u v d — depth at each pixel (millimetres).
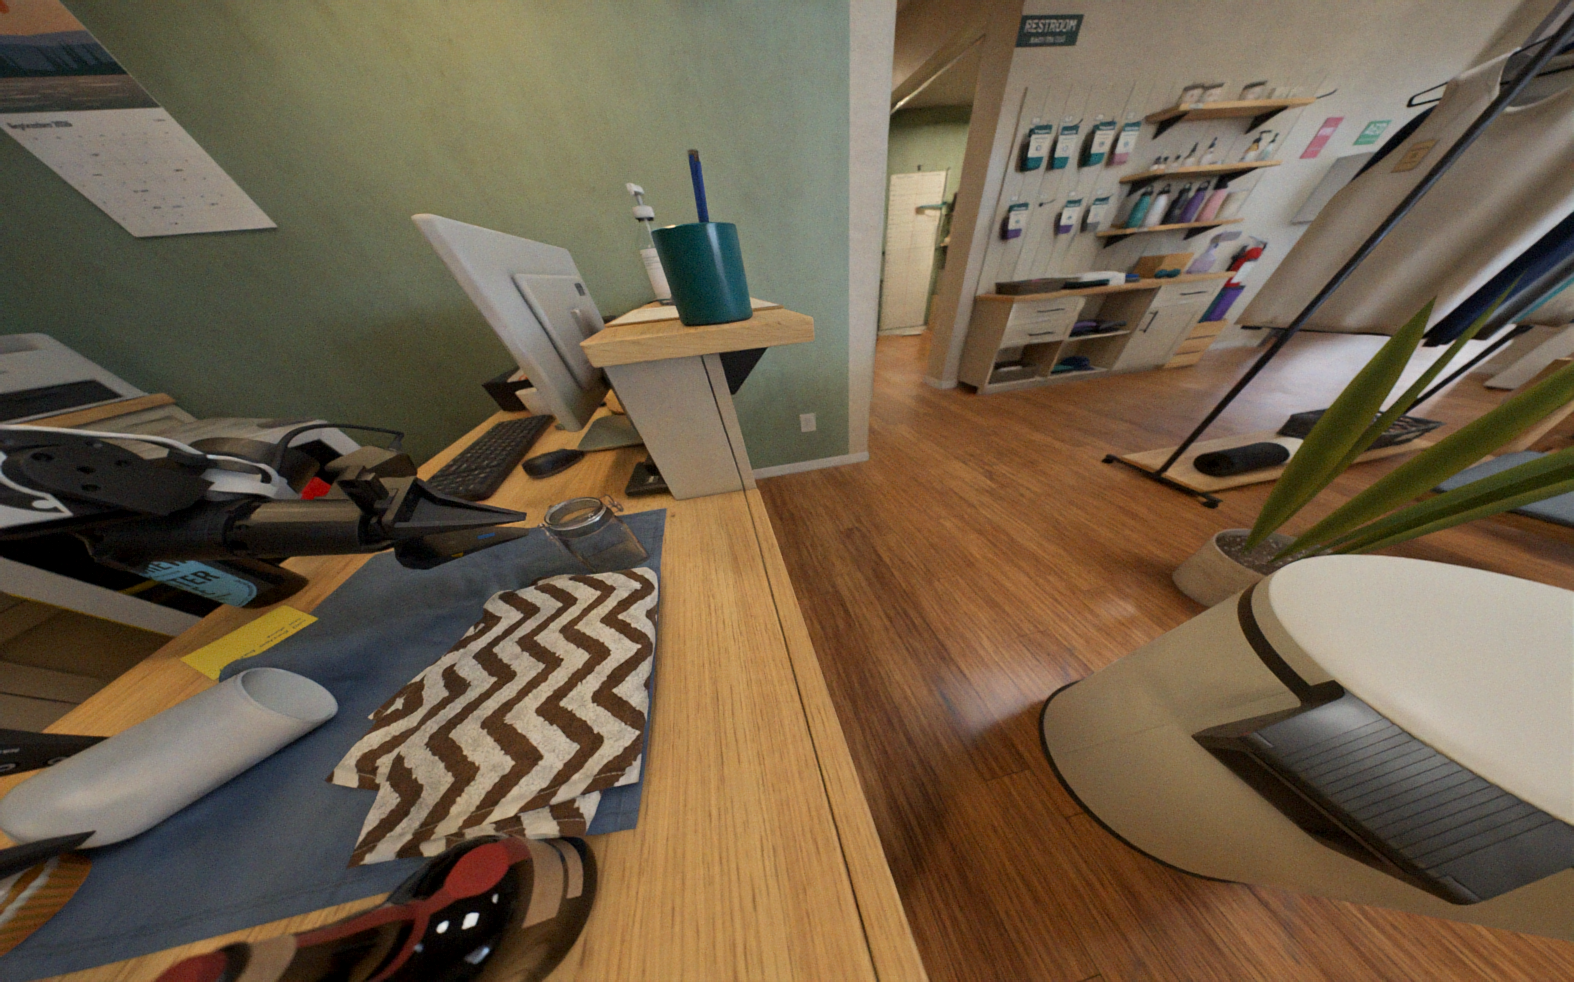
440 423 1321
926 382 2970
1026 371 2540
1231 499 1385
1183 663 451
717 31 812
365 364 1140
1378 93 1974
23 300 895
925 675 902
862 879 185
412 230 944
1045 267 2285
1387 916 535
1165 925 545
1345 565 393
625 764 223
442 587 402
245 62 723
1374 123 2076
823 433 1721
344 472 235
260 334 1034
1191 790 449
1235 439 1651
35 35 659
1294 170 2179
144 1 659
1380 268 925
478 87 802
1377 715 280
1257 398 2169
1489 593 347
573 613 316
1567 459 553
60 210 808
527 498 564
